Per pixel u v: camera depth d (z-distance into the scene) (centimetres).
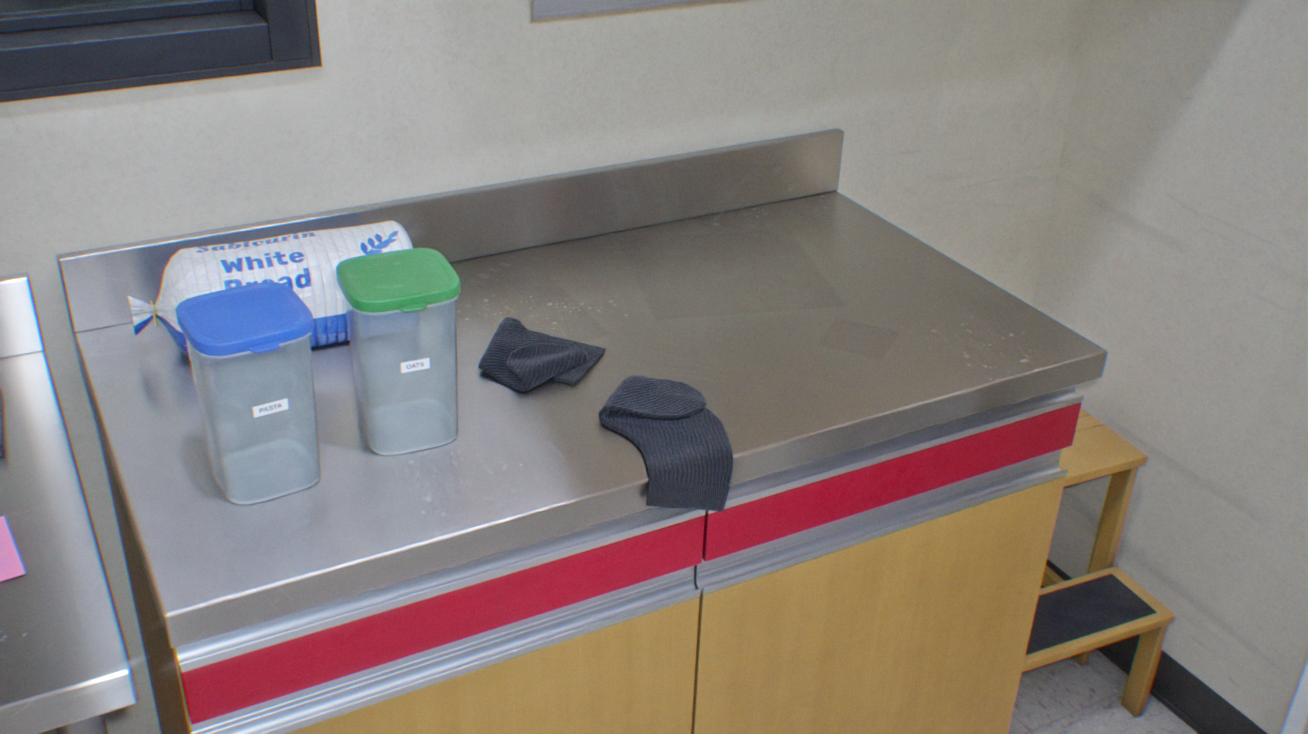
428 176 176.0
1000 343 164.6
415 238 176.1
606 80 182.5
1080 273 235.2
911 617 172.9
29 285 154.3
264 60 157.4
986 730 195.0
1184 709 234.4
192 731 127.0
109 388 148.6
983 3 209.0
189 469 135.0
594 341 161.9
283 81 160.9
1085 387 240.1
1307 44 186.7
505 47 173.0
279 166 165.5
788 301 173.2
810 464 152.5
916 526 164.7
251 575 120.3
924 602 172.8
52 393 150.1
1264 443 207.6
